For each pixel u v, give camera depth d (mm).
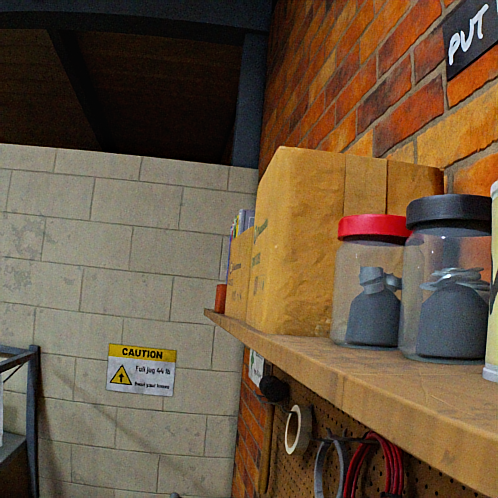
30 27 2337
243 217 1159
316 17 1357
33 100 4049
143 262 2104
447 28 580
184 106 4050
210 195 2181
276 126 1877
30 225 2051
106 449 1978
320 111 1232
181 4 2278
